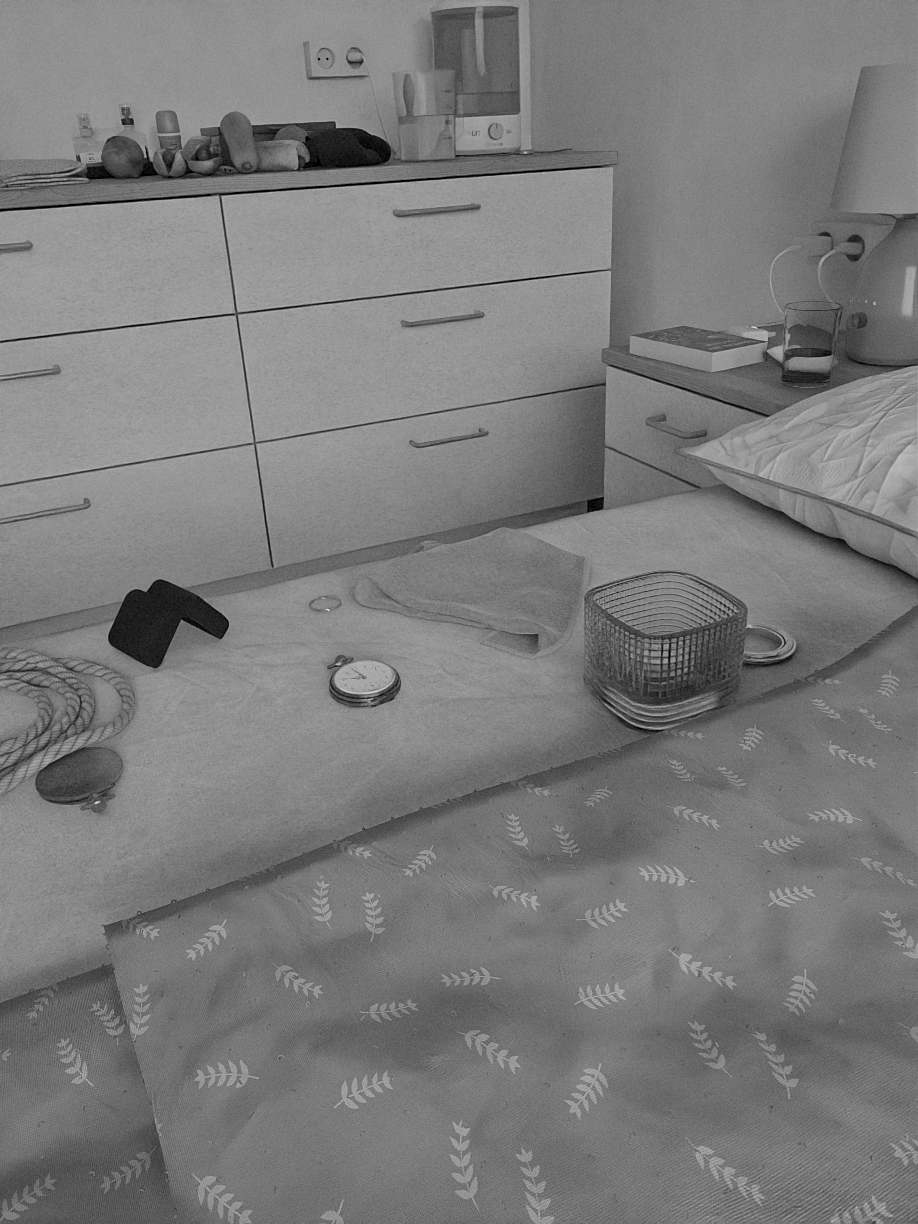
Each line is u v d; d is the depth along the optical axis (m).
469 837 0.476
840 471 0.865
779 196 1.723
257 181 1.706
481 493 2.148
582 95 2.173
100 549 1.837
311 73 2.102
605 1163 0.321
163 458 1.833
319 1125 0.344
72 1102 0.390
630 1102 0.341
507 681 0.722
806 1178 0.318
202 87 2.056
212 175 1.770
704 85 1.827
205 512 1.897
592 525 0.989
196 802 0.609
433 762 0.638
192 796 0.615
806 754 0.516
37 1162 0.370
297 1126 0.344
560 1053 0.357
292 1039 0.370
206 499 1.888
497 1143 0.329
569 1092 0.343
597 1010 0.385
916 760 0.502
